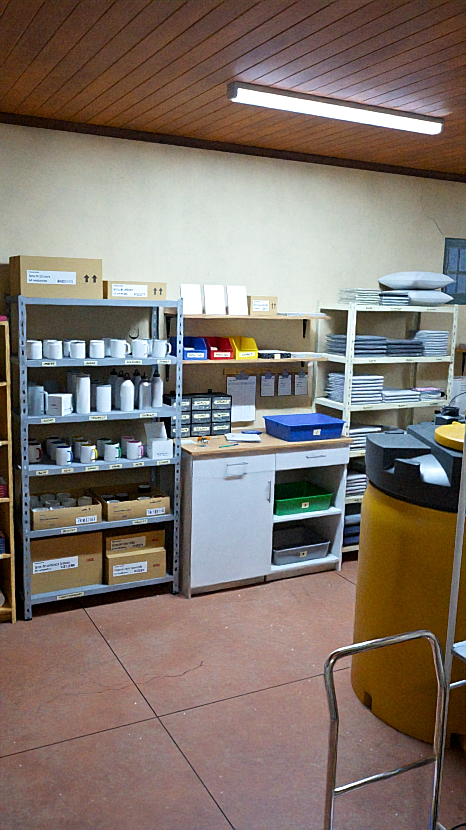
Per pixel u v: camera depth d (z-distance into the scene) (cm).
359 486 487.1
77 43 269.3
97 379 430.5
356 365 516.7
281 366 488.0
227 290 440.7
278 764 279.1
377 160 484.0
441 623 285.4
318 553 470.8
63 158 400.5
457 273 568.9
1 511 401.1
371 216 501.2
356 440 479.1
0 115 380.2
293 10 231.3
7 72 308.9
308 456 446.4
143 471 454.2
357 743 293.7
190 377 458.3
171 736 294.5
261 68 292.4
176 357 411.6
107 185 414.0
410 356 487.7
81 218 410.4
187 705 316.8
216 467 417.7
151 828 244.0
